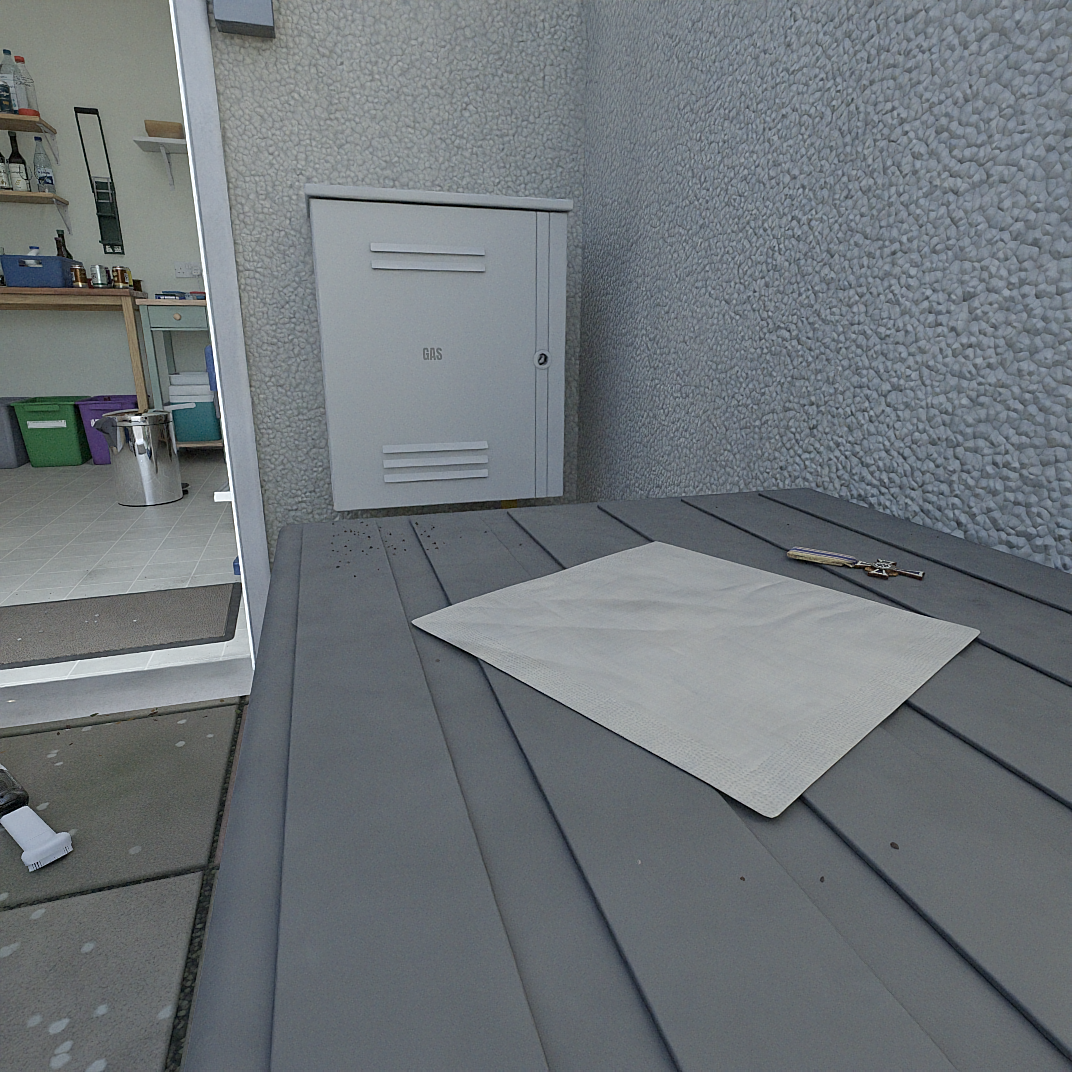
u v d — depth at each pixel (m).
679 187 1.013
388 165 1.250
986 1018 0.170
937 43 0.590
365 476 1.163
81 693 1.394
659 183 1.069
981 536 0.587
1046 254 0.516
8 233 3.667
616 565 0.479
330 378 1.104
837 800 0.243
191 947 0.844
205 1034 0.166
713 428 0.977
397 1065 0.155
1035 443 0.536
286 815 0.235
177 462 2.963
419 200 1.064
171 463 2.913
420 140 1.254
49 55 3.518
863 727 0.286
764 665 0.338
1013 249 0.540
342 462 1.145
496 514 0.625
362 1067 0.155
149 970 0.808
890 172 0.647
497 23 1.239
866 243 0.682
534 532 0.560
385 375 1.127
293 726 0.286
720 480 0.970
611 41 1.189
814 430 0.776
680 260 1.027
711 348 0.965
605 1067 0.158
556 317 1.184
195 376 3.722
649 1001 0.170
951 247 0.592
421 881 0.207
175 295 3.650
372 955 0.182
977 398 0.580
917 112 0.614
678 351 1.054
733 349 0.914
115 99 3.645
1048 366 0.522
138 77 3.648
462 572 0.468
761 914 0.196
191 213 3.884
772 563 0.489
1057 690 0.325
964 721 0.293
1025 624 0.390
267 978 0.179
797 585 0.445
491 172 1.304
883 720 0.299
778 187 0.802
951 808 0.240
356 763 0.262
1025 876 0.210
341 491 1.158
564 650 0.352
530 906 0.202
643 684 0.320
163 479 2.886
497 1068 0.155
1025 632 0.380
